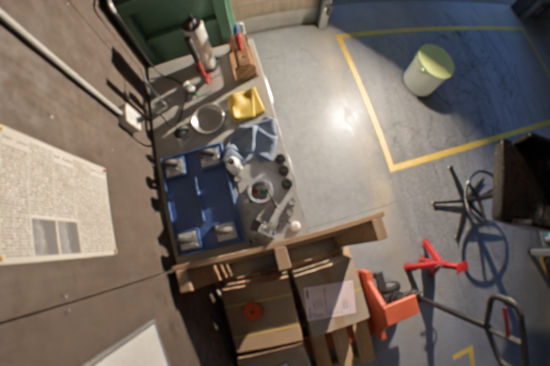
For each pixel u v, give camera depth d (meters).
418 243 1.889
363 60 2.197
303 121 2.072
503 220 1.180
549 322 1.707
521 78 2.229
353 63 2.187
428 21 2.329
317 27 2.267
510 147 1.254
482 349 1.693
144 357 0.619
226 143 1.198
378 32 2.270
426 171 2.001
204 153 1.058
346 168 2.001
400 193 1.965
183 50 1.352
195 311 1.160
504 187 1.204
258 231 1.030
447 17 2.357
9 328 0.282
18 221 0.371
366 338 1.647
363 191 1.967
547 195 1.193
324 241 1.895
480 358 1.676
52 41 0.534
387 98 2.124
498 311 1.757
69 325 0.419
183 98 1.244
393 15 2.326
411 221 1.922
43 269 0.403
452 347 1.710
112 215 0.729
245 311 1.407
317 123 2.070
